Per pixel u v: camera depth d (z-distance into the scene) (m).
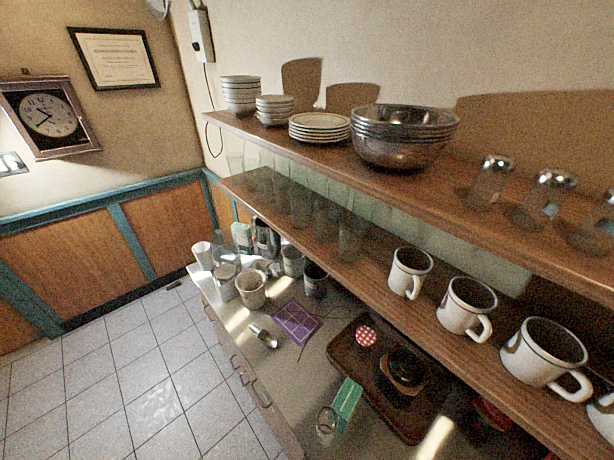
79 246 1.635
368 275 0.633
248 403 1.485
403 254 0.592
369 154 0.453
